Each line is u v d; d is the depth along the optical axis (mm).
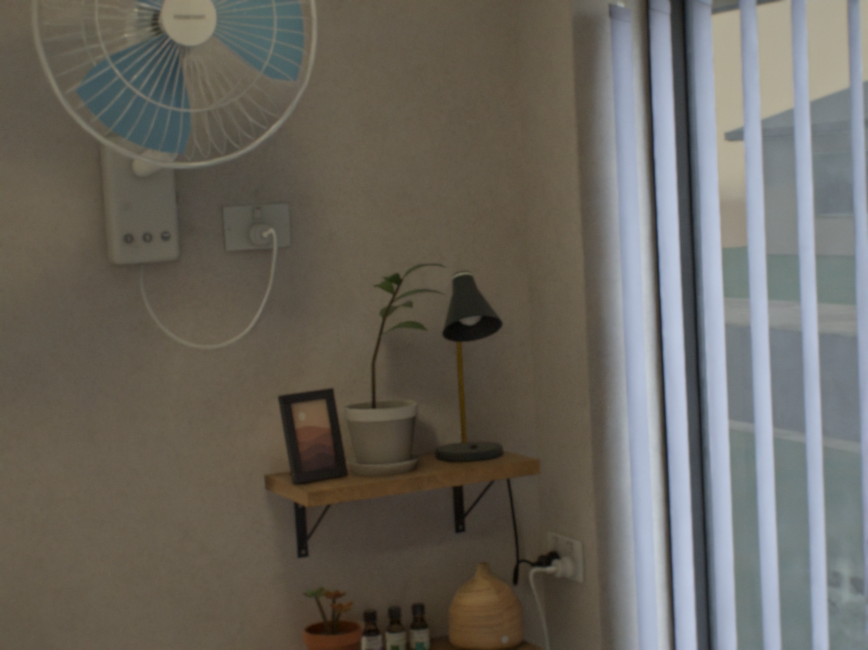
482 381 2899
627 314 2691
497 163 2887
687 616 2678
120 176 2542
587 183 2750
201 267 2660
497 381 2912
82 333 2580
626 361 2681
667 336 2589
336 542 2792
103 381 2599
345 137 2758
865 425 2209
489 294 2895
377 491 2600
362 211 2779
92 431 2596
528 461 2719
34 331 2547
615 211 2778
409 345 2832
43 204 2542
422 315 2840
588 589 2831
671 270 2621
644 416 2779
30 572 2566
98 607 2616
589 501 2801
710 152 2514
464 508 2897
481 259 2884
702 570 2849
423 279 2837
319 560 2780
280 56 2347
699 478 2836
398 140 2801
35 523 2565
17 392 2541
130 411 2621
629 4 2767
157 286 2629
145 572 2647
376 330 2803
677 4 2762
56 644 2590
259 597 2736
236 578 2716
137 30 2343
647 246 2810
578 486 2831
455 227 2858
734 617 2617
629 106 2723
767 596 2432
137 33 2337
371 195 2785
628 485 2820
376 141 2783
